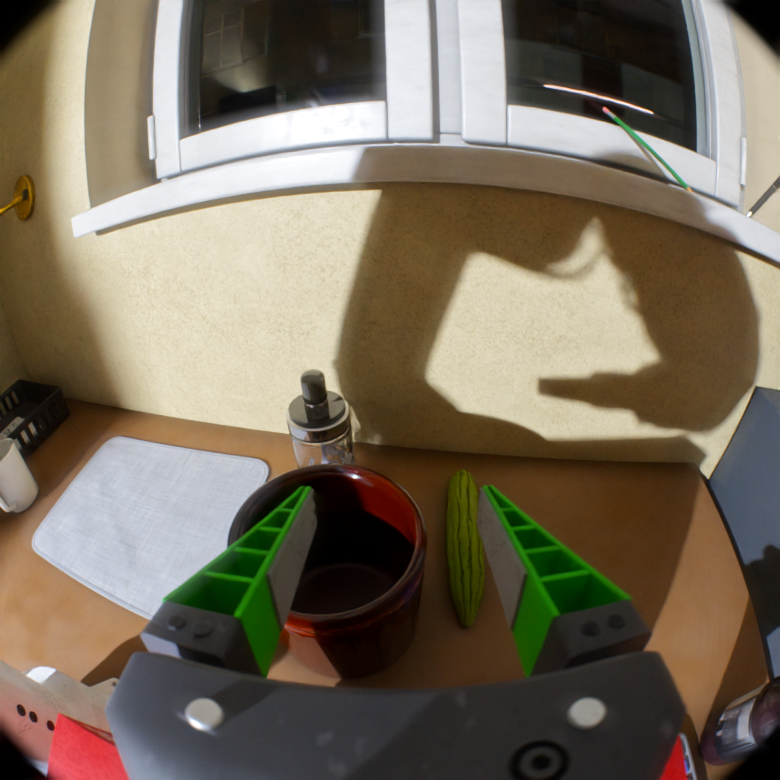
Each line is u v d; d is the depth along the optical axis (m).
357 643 0.193
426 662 0.258
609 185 0.248
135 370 0.523
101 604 0.268
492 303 0.375
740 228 0.222
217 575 0.078
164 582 0.307
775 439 0.281
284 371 0.469
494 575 0.108
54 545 0.312
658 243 0.297
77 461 0.454
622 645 0.051
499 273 0.357
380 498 0.274
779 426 0.275
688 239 0.283
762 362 0.321
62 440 0.495
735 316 0.306
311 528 0.131
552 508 0.397
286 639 0.200
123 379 0.542
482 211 0.326
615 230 0.304
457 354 0.415
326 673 0.236
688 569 0.288
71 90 0.259
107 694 0.180
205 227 0.377
